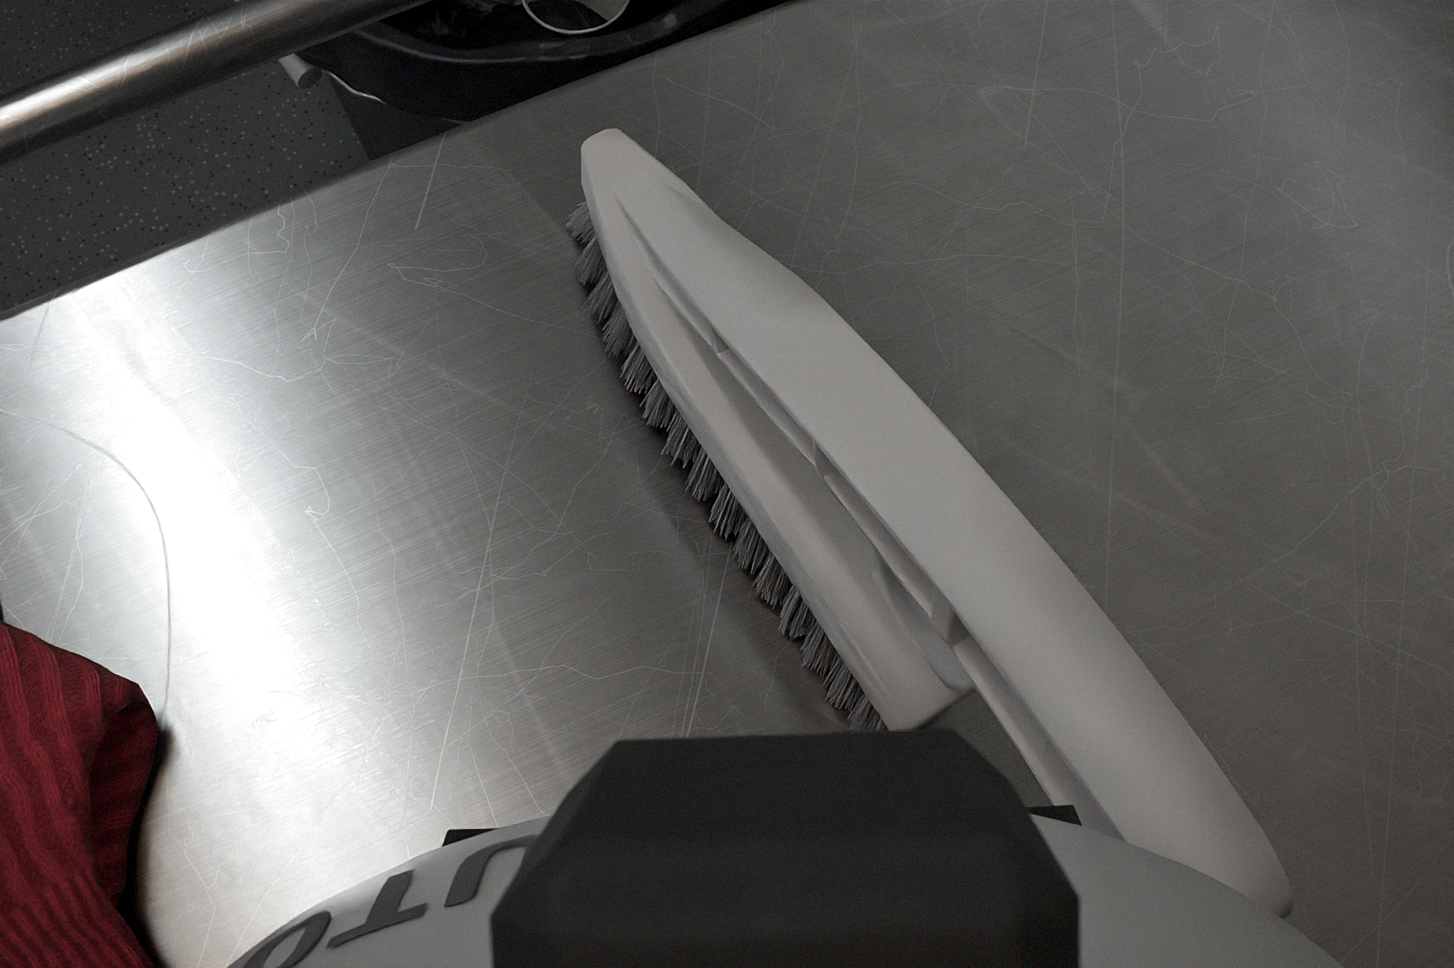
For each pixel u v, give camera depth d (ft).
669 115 1.089
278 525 0.983
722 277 0.852
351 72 3.380
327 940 0.278
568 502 0.995
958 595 0.725
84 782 0.852
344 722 0.945
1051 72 1.112
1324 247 1.075
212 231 1.049
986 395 1.029
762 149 1.083
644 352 0.935
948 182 1.080
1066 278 1.059
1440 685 0.976
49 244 4.269
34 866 0.841
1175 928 0.264
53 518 0.979
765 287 0.841
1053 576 0.726
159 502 0.985
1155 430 1.025
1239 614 0.987
